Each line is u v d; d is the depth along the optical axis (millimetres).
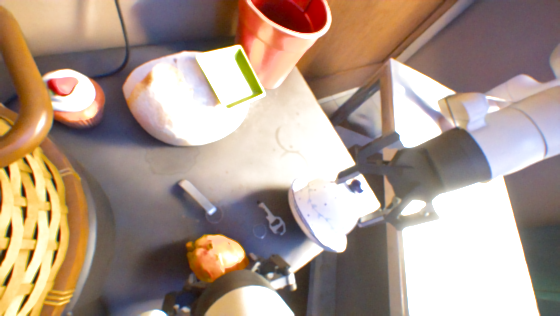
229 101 357
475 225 618
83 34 368
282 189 437
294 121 503
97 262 238
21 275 156
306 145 493
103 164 340
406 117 661
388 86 711
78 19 346
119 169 346
